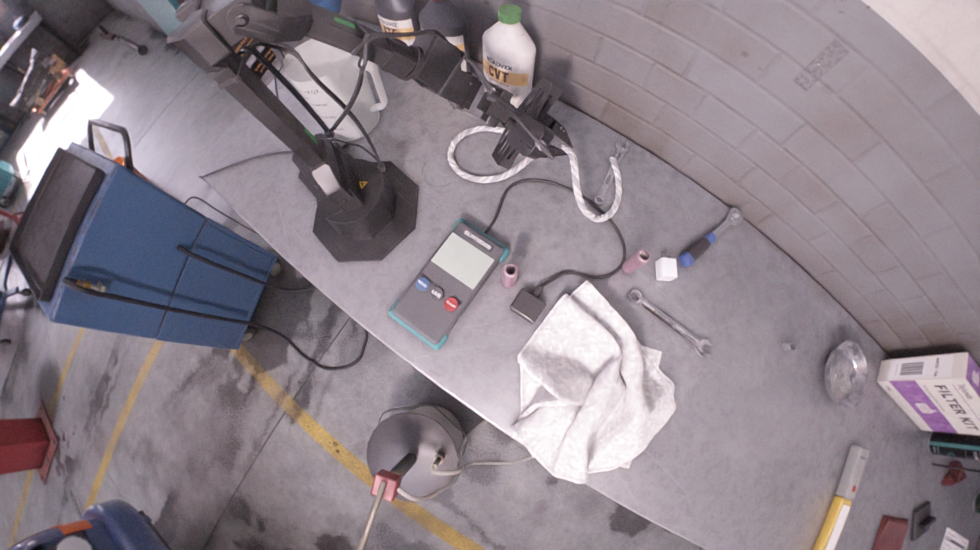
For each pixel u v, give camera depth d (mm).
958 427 334
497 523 1233
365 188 528
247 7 174
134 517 728
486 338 546
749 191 541
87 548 497
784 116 375
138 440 1290
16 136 2248
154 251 772
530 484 1275
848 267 471
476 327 551
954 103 164
